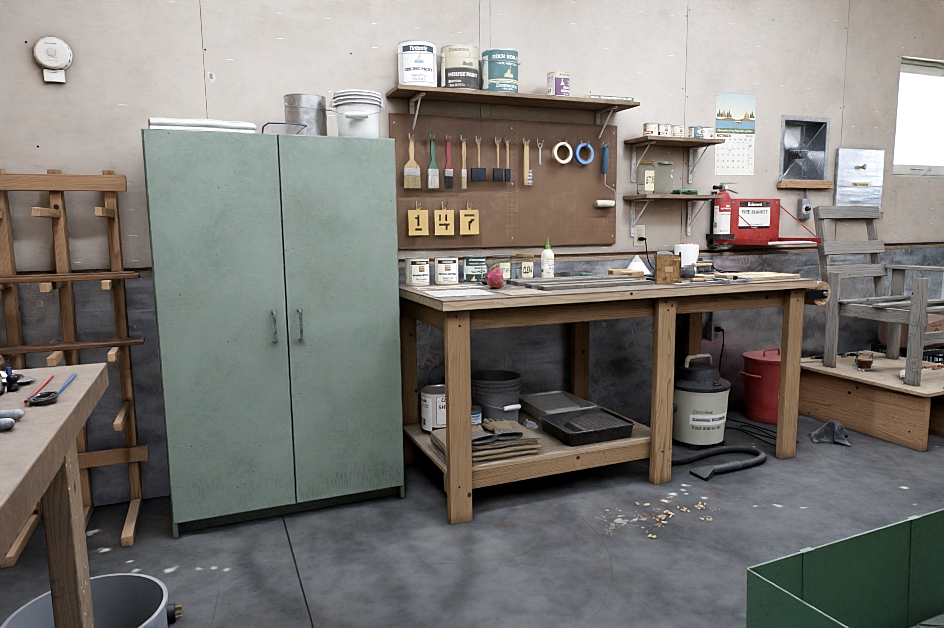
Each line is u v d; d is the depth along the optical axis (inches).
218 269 90.03
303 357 95.94
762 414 142.18
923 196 171.43
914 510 98.71
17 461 24.45
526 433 104.55
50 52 93.77
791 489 107.11
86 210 99.14
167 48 100.69
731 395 152.31
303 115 100.90
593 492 106.97
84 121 97.67
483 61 115.72
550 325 131.38
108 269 101.67
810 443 129.26
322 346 96.82
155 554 88.31
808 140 160.15
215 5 102.52
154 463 106.02
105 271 101.54
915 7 161.95
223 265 90.22
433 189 118.82
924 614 53.20
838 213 147.21
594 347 136.06
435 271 115.37
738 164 146.34
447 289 105.74
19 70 93.86
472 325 95.00
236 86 105.07
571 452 104.30
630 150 135.06
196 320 89.73
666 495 105.41
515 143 123.94
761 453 120.32
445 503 103.46
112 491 104.12
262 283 92.48
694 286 105.95
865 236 164.84
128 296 101.68
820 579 48.04
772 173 150.55
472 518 98.02
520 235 126.66
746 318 151.24
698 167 142.25
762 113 147.30
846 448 126.13
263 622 72.74
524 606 75.17
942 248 175.09
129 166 100.64
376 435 101.73
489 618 72.96
